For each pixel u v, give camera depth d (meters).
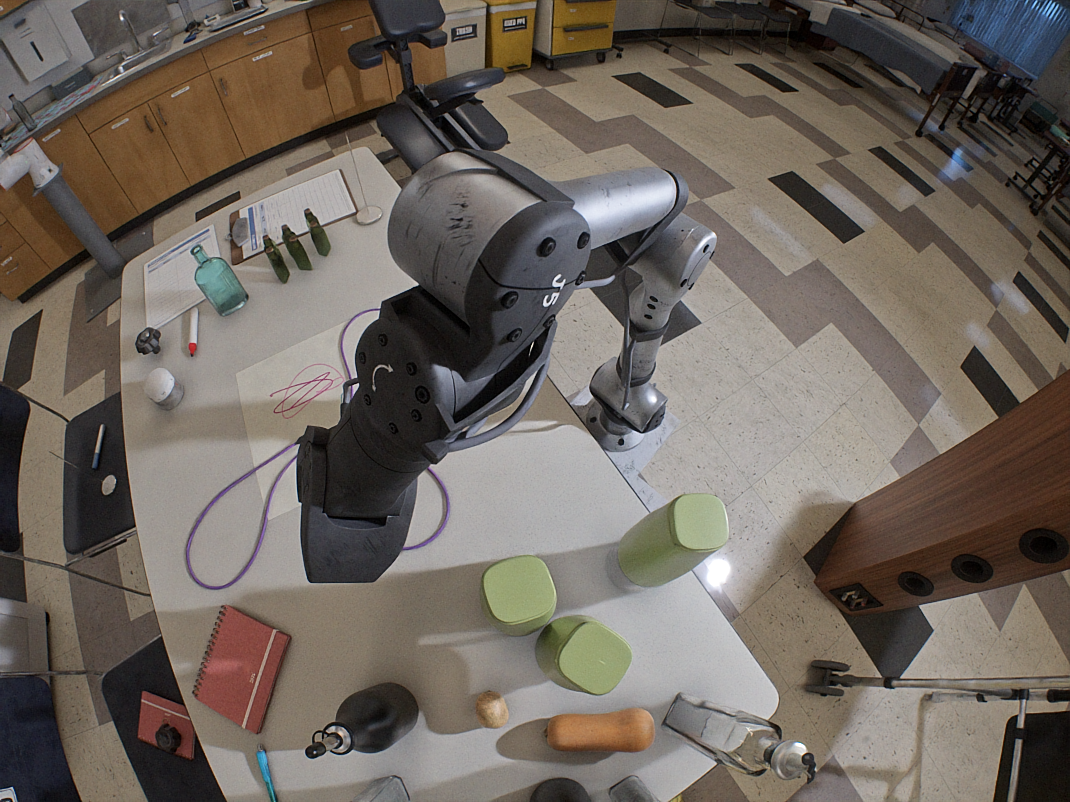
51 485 1.333
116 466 0.946
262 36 1.733
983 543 0.632
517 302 0.170
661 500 1.375
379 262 0.869
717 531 0.363
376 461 0.253
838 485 1.395
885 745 0.931
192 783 0.596
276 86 2.007
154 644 0.735
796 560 1.273
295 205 0.971
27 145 1.141
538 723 0.489
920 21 4.167
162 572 0.559
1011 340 1.776
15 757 0.383
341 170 1.039
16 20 1.048
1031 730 0.502
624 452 0.752
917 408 1.549
